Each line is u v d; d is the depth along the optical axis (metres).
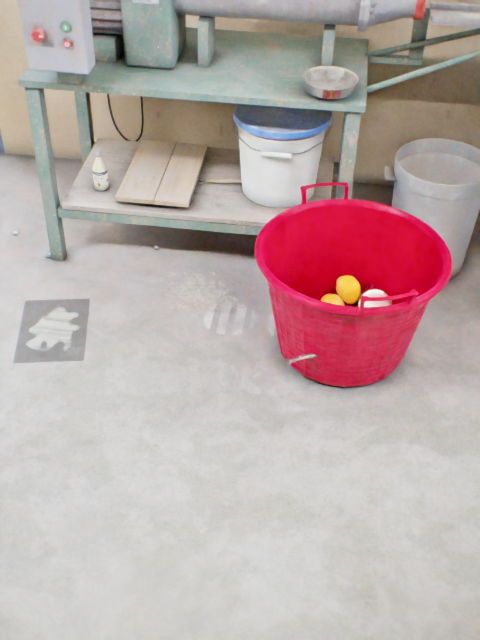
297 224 2.281
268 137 2.319
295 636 1.658
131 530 1.845
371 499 1.922
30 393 2.168
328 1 2.149
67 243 2.697
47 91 2.963
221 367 2.256
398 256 2.299
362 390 2.197
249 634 1.660
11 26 2.828
